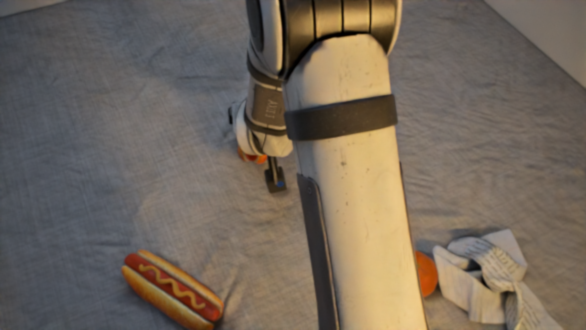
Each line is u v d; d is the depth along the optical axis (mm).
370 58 236
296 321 674
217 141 851
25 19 1024
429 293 672
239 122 516
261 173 814
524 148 856
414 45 1005
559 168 833
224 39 1003
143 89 918
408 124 882
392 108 244
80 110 884
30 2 1030
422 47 1002
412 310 251
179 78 936
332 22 230
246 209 774
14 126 860
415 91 930
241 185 799
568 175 825
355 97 236
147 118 877
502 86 942
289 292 697
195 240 741
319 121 236
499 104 915
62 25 1016
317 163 244
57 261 717
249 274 711
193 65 957
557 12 941
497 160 840
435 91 931
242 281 705
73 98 901
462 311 687
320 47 231
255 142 516
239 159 829
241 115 516
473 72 963
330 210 244
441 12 1068
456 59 983
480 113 901
